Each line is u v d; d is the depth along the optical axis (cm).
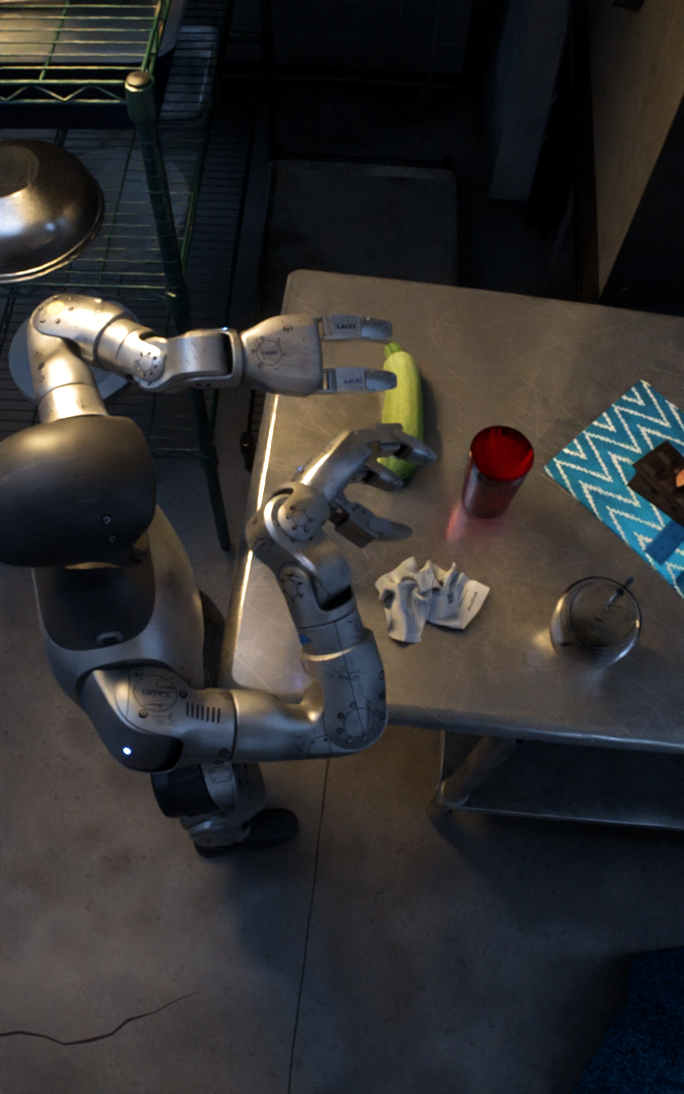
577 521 111.7
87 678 80.7
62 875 178.7
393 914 177.1
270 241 216.3
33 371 96.4
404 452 92.5
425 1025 168.7
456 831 183.8
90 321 97.1
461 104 267.6
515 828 184.1
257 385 96.1
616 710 102.4
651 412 117.6
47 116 133.6
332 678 83.3
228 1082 164.0
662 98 109.8
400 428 91.8
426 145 259.9
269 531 80.7
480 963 173.5
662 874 180.5
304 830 183.4
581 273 153.0
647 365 121.3
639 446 115.3
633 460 114.4
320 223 218.9
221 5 226.4
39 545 66.5
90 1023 167.6
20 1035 166.2
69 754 188.5
